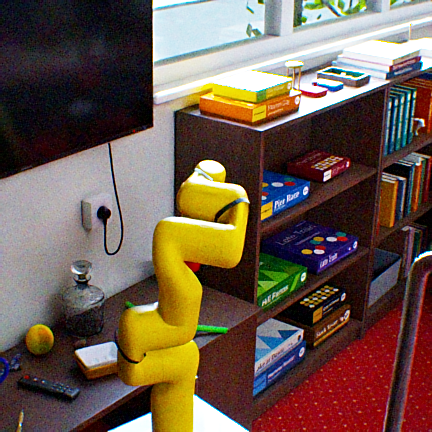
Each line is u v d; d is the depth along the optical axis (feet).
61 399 7.139
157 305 5.807
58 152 7.401
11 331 7.872
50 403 7.080
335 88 9.722
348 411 10.062
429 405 10.166
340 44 11.017
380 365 10.991
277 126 8.502
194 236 5.490
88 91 7.491
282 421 9.875
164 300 5.601
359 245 11.097
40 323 8.157
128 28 7.671
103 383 7.380
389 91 10.300
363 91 9.778
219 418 6.884
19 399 7.113
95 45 7.404
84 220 8.218
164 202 9.193
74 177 8.016
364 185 10.795
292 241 10.702
